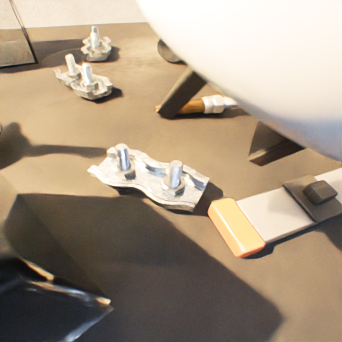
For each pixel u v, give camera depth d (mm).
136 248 102
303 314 86
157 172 122
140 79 205
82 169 131
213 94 193
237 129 163
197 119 168
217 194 124
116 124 160
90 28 302
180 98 53
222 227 103
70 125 157
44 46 253
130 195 121
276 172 137
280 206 112
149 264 98
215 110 164
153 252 101
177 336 79
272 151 59
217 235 108
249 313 86
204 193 124
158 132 156
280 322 84
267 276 96
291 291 92
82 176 128
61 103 175
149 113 170
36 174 127
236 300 89
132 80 203
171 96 53
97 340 77
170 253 101
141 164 126
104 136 151
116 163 119
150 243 104
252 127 165
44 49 247
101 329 80
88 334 78
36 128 154
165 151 144
